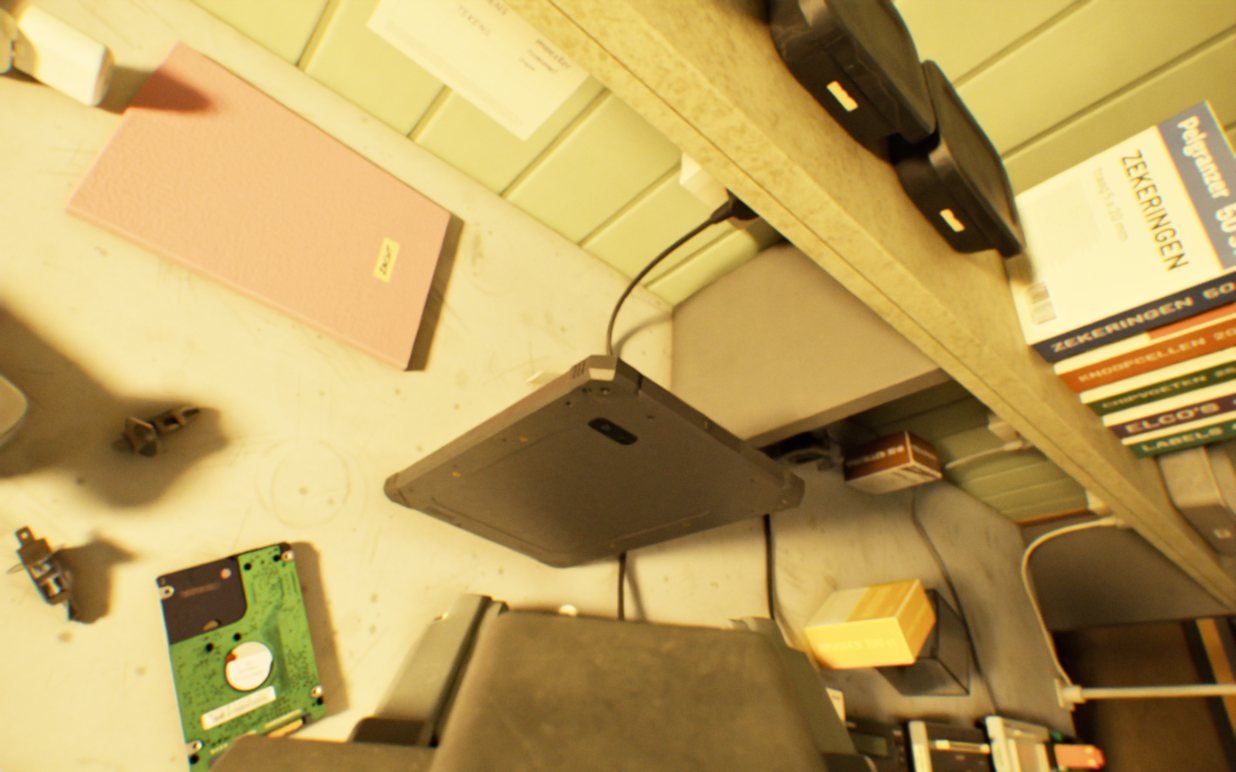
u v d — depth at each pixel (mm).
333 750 79
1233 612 1077
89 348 375
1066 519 1301
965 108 436
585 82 530
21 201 375
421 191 573
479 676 59
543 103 548
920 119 345
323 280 474
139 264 405
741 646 66
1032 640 1205
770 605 705
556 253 665
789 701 59
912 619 698
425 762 78
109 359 379
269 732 368
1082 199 508
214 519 390
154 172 419
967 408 956
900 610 687
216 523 390
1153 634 2508
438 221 562
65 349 367
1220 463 879
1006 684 1069
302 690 385
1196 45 479
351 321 478
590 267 694
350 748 79
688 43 272
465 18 488
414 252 535
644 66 268
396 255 523
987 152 450
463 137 584
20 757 307
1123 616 1182
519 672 59
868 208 358
